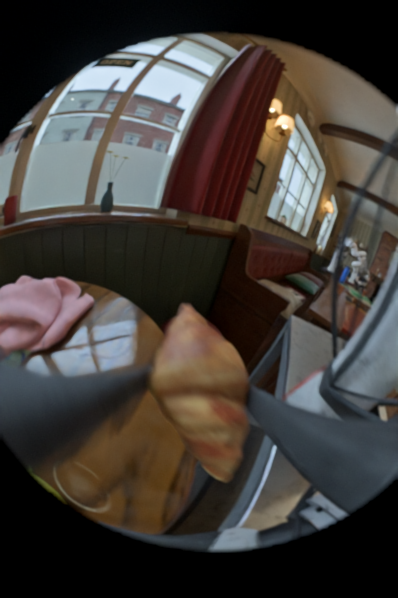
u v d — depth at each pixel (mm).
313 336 441
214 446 59
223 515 145
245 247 1004
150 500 53
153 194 697
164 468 103
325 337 453
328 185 1918
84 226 451
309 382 144
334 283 118
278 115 514
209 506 188
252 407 80
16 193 170
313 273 2384
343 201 3087
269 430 53
